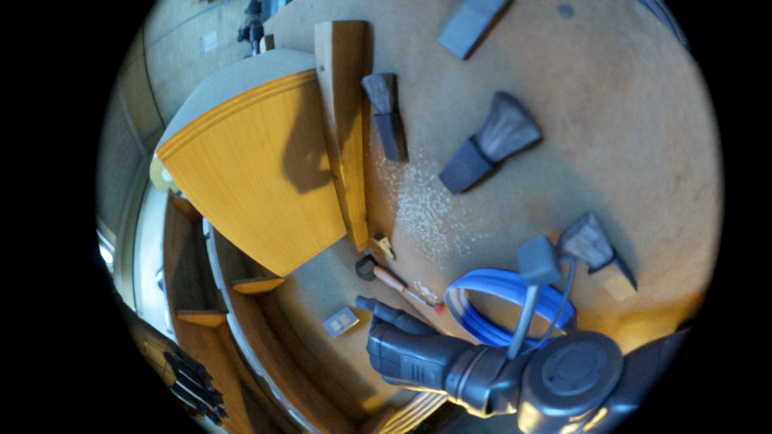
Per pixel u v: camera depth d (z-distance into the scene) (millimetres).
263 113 149
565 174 83
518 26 60
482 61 87
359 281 561
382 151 214
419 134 158
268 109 151
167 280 161
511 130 84
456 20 77
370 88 148
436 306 312
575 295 99
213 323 274
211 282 399
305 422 123
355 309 534
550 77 65
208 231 381
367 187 300
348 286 583
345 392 317
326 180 294
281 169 212
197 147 99
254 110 138
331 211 356
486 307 203
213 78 185
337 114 181
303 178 253
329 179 298
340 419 208
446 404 1034
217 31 757
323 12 155
